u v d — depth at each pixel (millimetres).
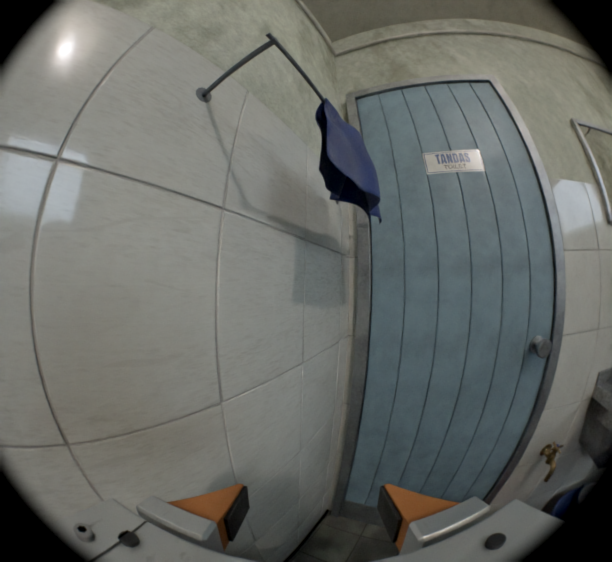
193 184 198
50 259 73
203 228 213
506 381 320
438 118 474
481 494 215
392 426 484
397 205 554
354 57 680
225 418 216
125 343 130
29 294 54
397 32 539
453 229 461
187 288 194
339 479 521
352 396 558
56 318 75
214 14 151
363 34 652
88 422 75
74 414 65
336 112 234
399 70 558
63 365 72
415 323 501
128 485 74
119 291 131
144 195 150
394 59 566
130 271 141
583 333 175
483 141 394
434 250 490
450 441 370
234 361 243
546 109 211
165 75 134
